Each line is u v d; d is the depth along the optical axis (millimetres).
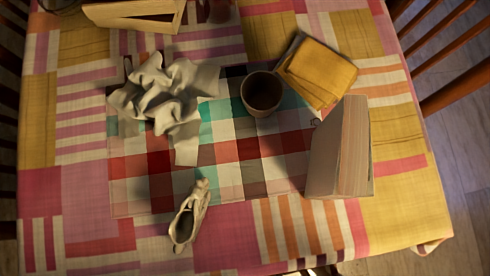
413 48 882
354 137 416
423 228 598
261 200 619
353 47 708
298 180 629
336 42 711
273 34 715
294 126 658
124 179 627
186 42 709
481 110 1484
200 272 578
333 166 429
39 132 653
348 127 419
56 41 711
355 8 736
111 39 711
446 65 1546
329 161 460
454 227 1338
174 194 621
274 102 647
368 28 722
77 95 675
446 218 602
